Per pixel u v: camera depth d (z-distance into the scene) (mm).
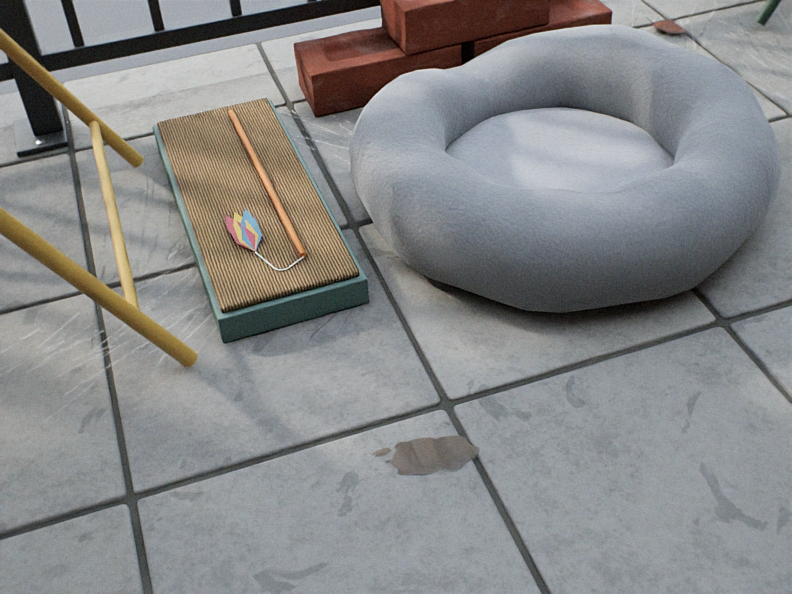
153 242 1131
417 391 933
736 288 1019
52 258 834
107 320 1034
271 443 894
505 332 988
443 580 778
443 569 785
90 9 1756
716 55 1393
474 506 830
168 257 1108
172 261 1103
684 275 954
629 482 841
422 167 992
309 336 998
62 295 1068
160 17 1271
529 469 857
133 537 826
